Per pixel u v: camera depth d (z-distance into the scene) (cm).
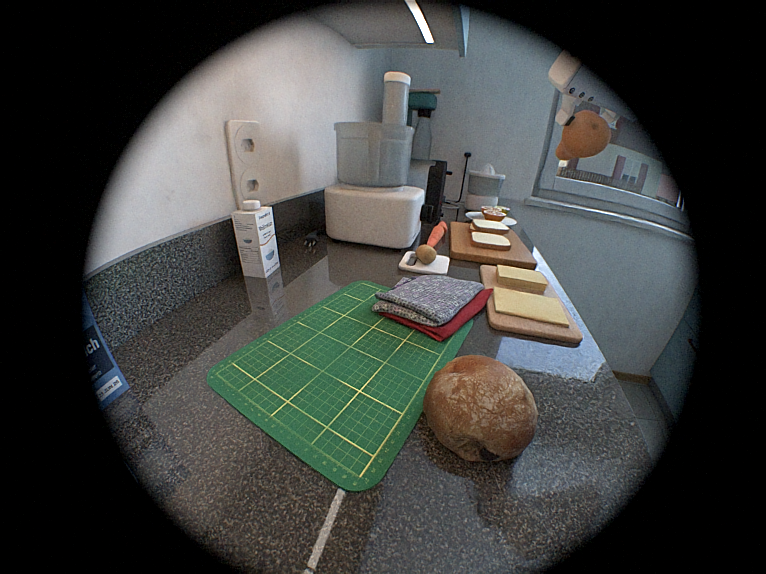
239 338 33.1
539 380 30.4
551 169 122.2
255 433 22.5
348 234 63.8
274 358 30.3
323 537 16.3
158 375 26.5
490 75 103.3
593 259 130.0
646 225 112.3
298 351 31.7
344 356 31.5
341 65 70.8
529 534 16.8
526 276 49.8
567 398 28.1
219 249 43.7
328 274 50.6
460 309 40.2
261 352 31.0
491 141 116.8
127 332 30.3
